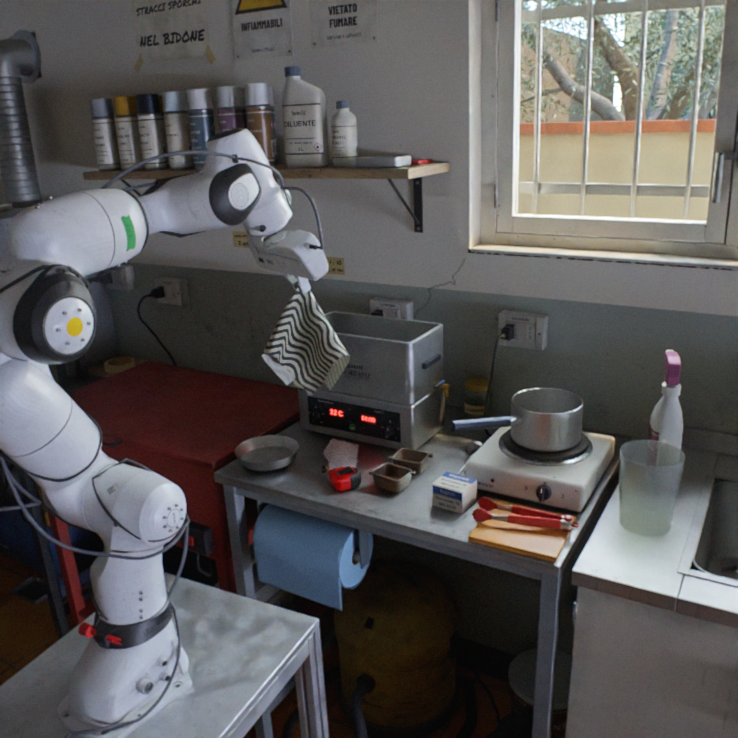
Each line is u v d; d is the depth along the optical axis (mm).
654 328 1613
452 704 1965
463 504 1408
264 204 1220
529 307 1753
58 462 938
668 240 1624
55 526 2151
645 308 1610
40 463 928
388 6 1700
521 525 1345
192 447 1758
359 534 1534
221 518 1734
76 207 913
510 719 1781
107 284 2483
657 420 1441
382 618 1828
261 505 1683
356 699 1810
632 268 1598
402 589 1876
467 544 1321
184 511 1054
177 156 1940
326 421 1764
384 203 1870
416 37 1689
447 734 1972
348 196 1920
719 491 1482
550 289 1712
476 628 2150
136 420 1936
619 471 1711
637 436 1711
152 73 2138
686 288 1551
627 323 1641
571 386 1759
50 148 2479
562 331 1728
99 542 2595
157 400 2073
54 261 885
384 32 1725
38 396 893
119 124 2009
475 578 2094
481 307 1819
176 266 2333
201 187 1127
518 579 2016
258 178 1197
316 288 2068
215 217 1136
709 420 1611
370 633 1831
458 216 1776
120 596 1081
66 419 931
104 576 1068
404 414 1640
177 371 2314
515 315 1740
